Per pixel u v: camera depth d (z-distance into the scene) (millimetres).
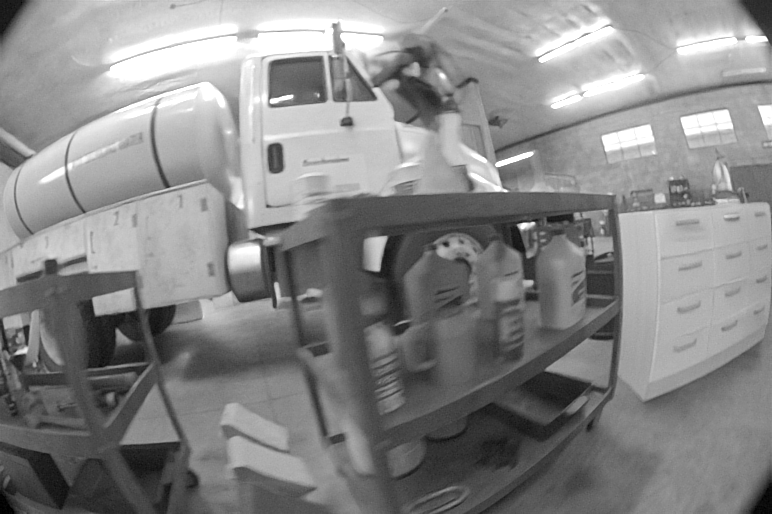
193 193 1858
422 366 626
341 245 389
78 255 1550
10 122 1451
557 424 740
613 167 8842
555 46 5131
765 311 551
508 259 1009
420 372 706
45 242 1395
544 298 823
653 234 826
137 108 1743
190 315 4445
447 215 467
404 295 2345
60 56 1494
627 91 6379
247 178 2121
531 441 754
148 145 1805
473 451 786
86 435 302
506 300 638
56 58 1447
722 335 695
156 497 518
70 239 1512
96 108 3465
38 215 1510
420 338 920
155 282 1789
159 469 666
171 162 1993
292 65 2399
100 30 1750
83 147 1533
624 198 8669
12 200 1182
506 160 10240
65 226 1483
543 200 581
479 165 2971
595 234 10231
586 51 4986
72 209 1763
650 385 847
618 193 8905
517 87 7632
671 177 6451
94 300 1614
